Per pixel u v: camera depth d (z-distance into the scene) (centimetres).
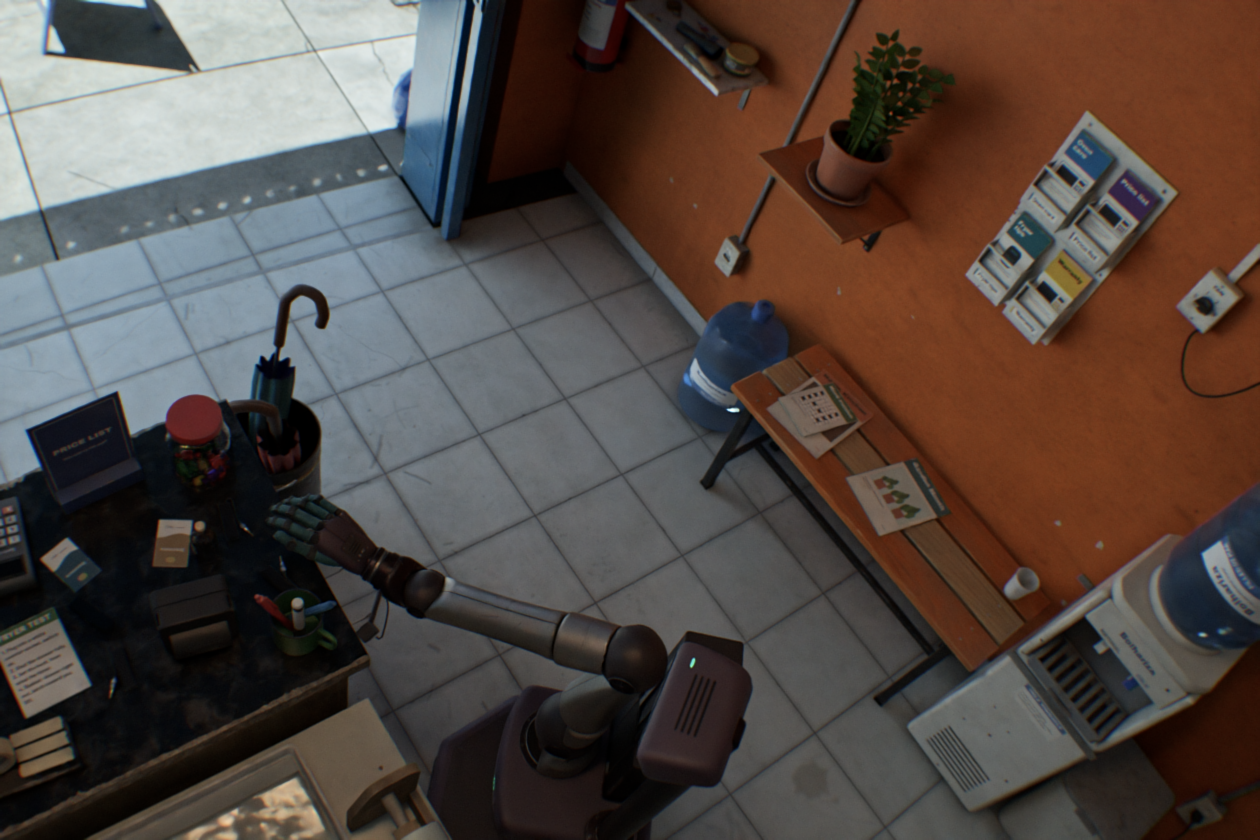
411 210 346.5
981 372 250.7
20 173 314.9
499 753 176.0
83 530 150.2
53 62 350.3
